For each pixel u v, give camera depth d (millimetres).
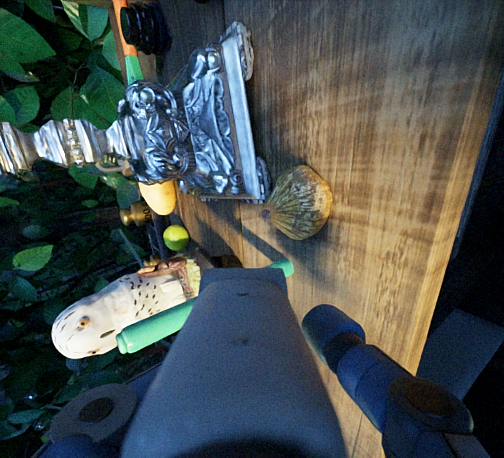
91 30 674
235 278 63
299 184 154
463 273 511
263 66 172
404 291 136
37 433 3292
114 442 67
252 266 258
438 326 447
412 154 115
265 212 175
